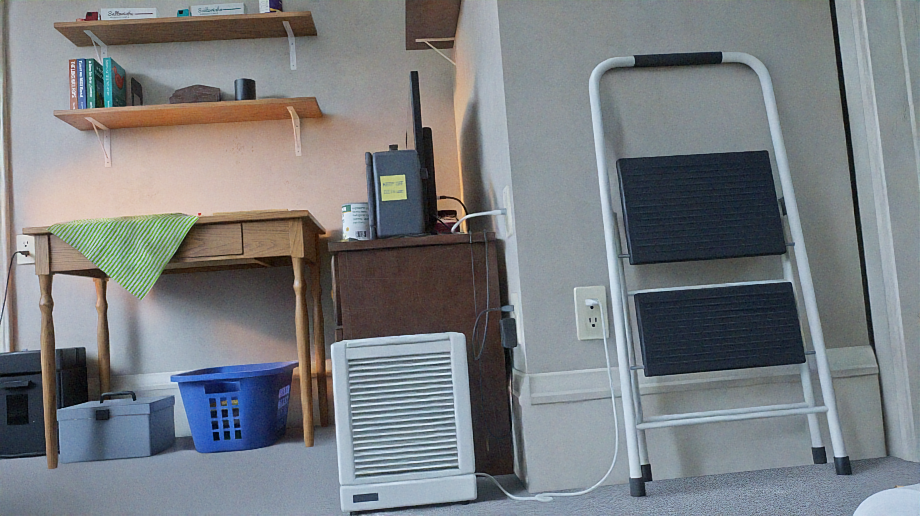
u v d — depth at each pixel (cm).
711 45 159.7
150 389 263.4
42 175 268.5
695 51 159.3
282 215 222.8
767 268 156.7
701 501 131.4
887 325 152.6
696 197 149.9
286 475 181.8
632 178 150.0
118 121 263.0
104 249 217.2
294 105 260.4
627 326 146.5
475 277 167.7
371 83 281.0
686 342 143.5
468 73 223.3
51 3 273.7
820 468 148.2
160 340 267.3
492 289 167.8
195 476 188.8
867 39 153.1
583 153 155.5
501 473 164.7
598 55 157.4
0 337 260.1
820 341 145.6
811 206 158.6
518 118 154.9
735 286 146.7
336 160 277.6
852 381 154.3
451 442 143.1
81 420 224.2
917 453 146.8
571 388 149.5
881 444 153.7
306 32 276.7
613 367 151.9
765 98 156.9
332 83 279.8
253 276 271.8
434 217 203.9
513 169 154.0
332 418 268.2
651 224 147.9
